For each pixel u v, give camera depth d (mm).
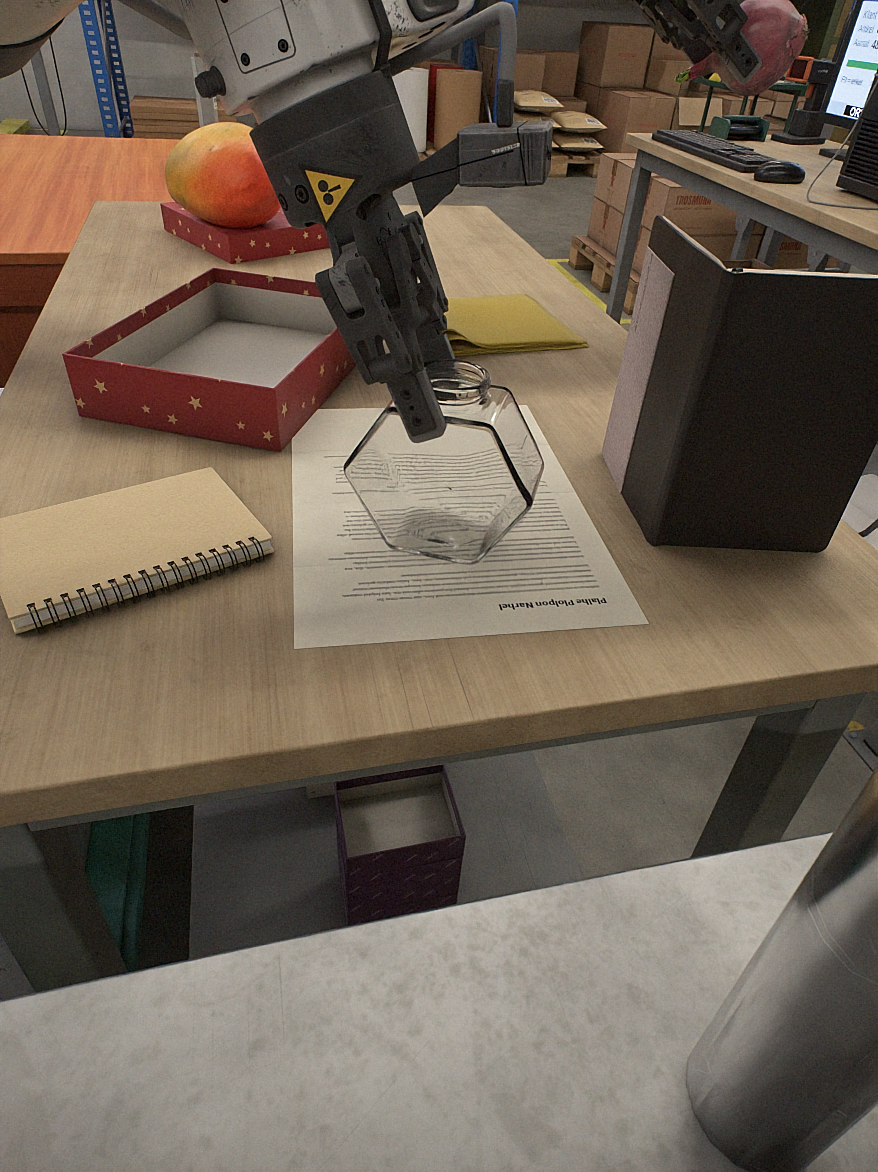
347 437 609
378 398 670
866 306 413
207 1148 223
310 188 358
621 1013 258
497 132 345
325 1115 230
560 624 443
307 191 359
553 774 1432
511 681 404
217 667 400
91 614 428
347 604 446
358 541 497
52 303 803
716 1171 226
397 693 393
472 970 266
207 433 589
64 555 449
